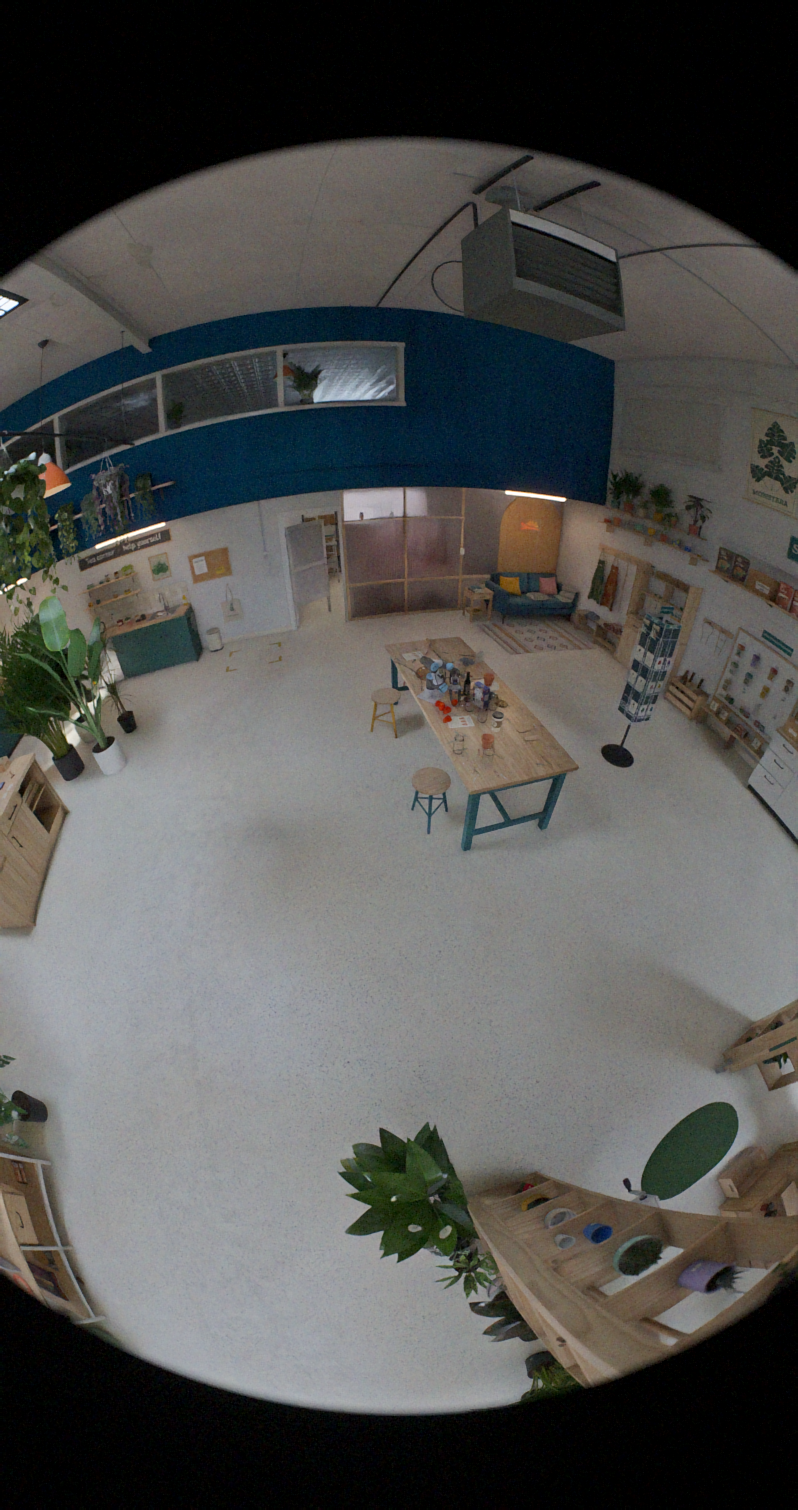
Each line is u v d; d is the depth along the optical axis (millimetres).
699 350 1773
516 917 2737
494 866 3078
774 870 2775
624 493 4678
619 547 5285
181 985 2283
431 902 2855
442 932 2673
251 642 6388
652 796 3599
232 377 3691
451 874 3034
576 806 3531
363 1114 1748
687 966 2278
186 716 4741
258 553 5586
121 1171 1147
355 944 2608
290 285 1685
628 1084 1734
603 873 2973
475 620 6897
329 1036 2118
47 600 2798
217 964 2435
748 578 3084
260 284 1527
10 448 2282
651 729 4457
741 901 2602
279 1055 2000
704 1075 1632
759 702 3610
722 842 3103
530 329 1288
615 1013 2120
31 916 2439
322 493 5211
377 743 4233
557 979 2358
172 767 3996
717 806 3456
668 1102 1566
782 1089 1293
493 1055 2011
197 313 1769
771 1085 1354
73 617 5022
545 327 1211
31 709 2804
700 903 2659
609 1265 344
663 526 4253
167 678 5603
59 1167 952
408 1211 886
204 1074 1837
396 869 3076
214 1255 843
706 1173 1056
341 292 2023
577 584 6652
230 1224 1068
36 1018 1805
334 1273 886
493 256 691
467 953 2547
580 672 5490
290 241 852
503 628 6628
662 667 3167
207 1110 1655
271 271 1314
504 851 3184
